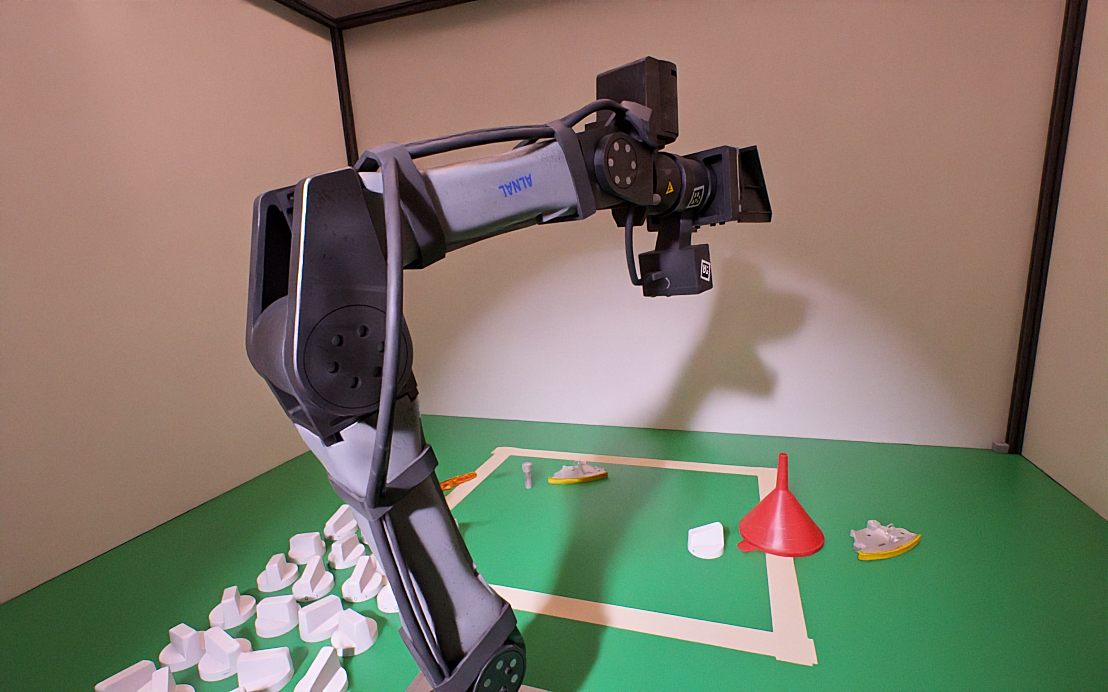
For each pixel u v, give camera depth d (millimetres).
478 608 357
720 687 499
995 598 598
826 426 1076
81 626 632
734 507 829
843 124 951
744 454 1028
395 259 235
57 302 733
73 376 752
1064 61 823
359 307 260
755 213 557
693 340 1123
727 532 760
